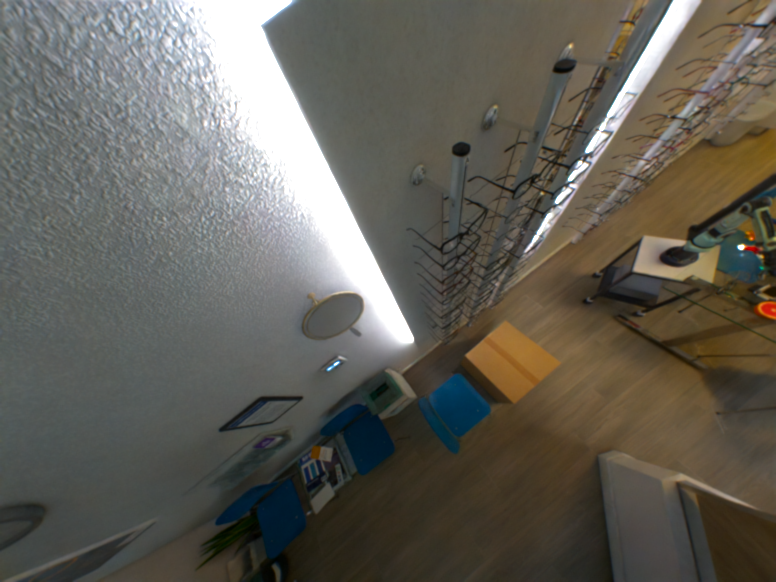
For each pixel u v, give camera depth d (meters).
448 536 1.823
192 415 0.768
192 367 0.613
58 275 0.342
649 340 1.993
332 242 0.580
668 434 1.734
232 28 0.277
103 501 0.831
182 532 1.748
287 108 0.352
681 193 2.439
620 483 1.569
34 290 0.339
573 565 1.601
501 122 0.472
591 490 1.718
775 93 2.260
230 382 0.757
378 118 0.358
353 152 0.370
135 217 0.342
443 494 1.934
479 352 1.841
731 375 1.779
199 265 0.437
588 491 1.719
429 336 1.616
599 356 2.036
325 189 0.472
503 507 1.803
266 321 0.647
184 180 0.342
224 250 0.443
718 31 0.836
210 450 1.037
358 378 1.611
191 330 0.529
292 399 1.136
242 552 2.024
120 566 1.456
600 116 0.502
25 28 0.216
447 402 1.819
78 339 0.415
